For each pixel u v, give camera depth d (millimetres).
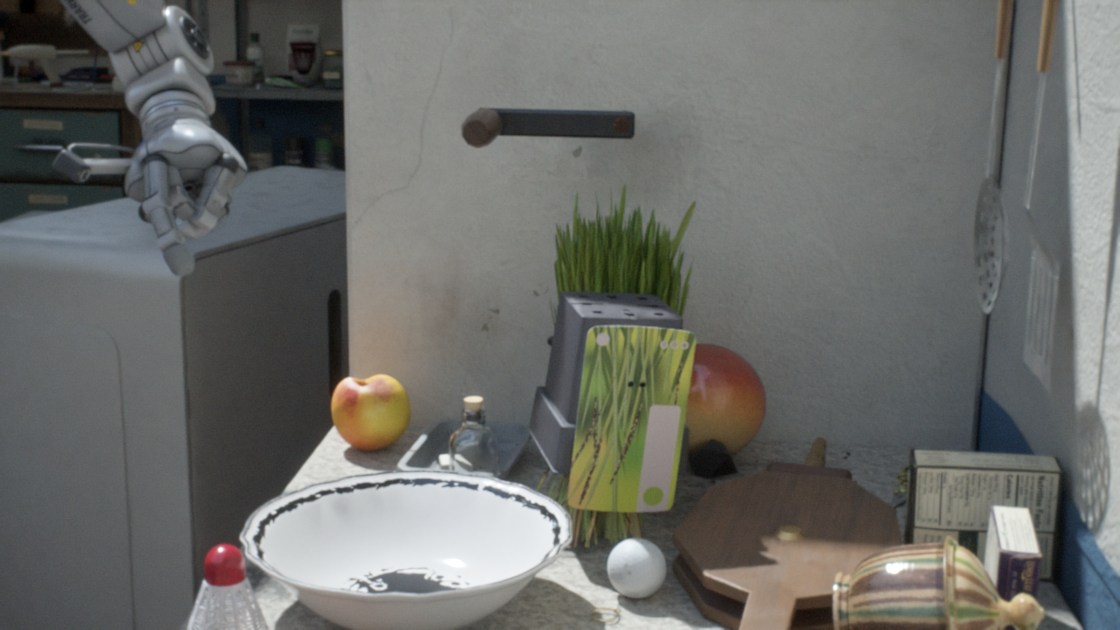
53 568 2036
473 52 1347
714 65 1331
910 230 1350
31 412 1992
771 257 1367
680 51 1331
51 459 1995
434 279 1400
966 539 1084
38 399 1982
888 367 1381
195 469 1920
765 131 1341
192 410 1900
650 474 1103
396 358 1421
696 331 1389
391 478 1114
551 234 1380
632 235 1307
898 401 1388
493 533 1077
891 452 1374
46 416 1982
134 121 4357
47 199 4414
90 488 1976
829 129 1335
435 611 926
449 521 1096
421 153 1373
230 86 4573
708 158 1351
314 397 2173
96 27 1264
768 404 1400
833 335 1379
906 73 1318
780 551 1049
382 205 1388
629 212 1369
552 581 1073
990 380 1356
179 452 1905
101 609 2014
